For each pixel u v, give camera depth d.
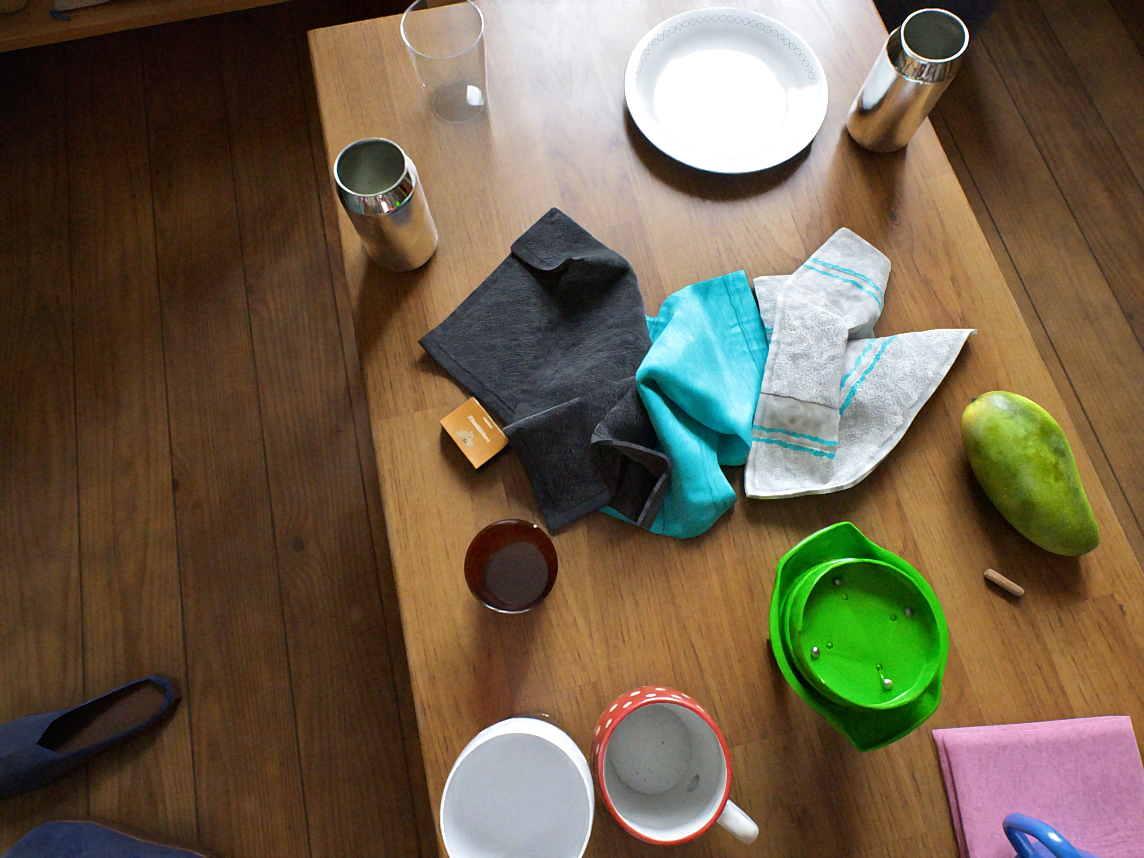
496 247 0.638
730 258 0.636
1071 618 0.544
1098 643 0.538
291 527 1.010
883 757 0.514
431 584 0.549
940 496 0.572
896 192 0.658
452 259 0.634
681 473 0.540
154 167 1.190
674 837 0.422
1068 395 1.076
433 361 0.605
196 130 1.213
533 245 0.631
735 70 0.689
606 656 0.534
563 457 0.553
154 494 1.023
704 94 0.680
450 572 0.552
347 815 0.901
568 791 0.438
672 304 0.607
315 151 1.202
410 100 0.686
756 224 0.647
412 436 0.585
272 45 1.269
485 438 0.568
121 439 1.048
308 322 1.106
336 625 0.970
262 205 1.169
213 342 1.095
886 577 0.463
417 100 0.686
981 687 0.528
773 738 0.517
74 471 1.033
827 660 0.447
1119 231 1.163
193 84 1.242
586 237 0.631
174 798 0.905
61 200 1.170
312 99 1.234
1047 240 1.157
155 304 1.114
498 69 0.698
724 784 0.432
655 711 0.516
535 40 0.709
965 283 0.630
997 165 1.200
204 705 0.939
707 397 0.551
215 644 0.962
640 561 0.555
